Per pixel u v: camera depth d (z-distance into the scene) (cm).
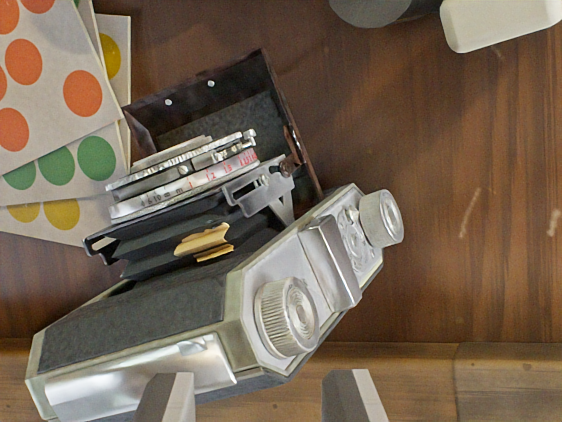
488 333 31.3
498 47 28.6
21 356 37.7
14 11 34.7
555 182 29.0
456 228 30.7
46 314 38.9
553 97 28.3
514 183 29.6
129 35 33.5
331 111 31.3
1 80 35.8
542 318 30.4
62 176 36.1
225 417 34.4
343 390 15.2
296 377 32.7
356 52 30.4
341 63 30.7
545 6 22.5
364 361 31.5
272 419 33.6
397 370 31.0
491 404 29.9
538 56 28.2
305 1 30.6
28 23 34.6
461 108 29.6
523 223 29.8
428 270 31.6
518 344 30.6
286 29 31.1
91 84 34.2
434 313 31.9
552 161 28.9
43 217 37.3
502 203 29.9
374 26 24.4
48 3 34.0
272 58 31.6
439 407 30.8
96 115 34.5
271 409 33.5
